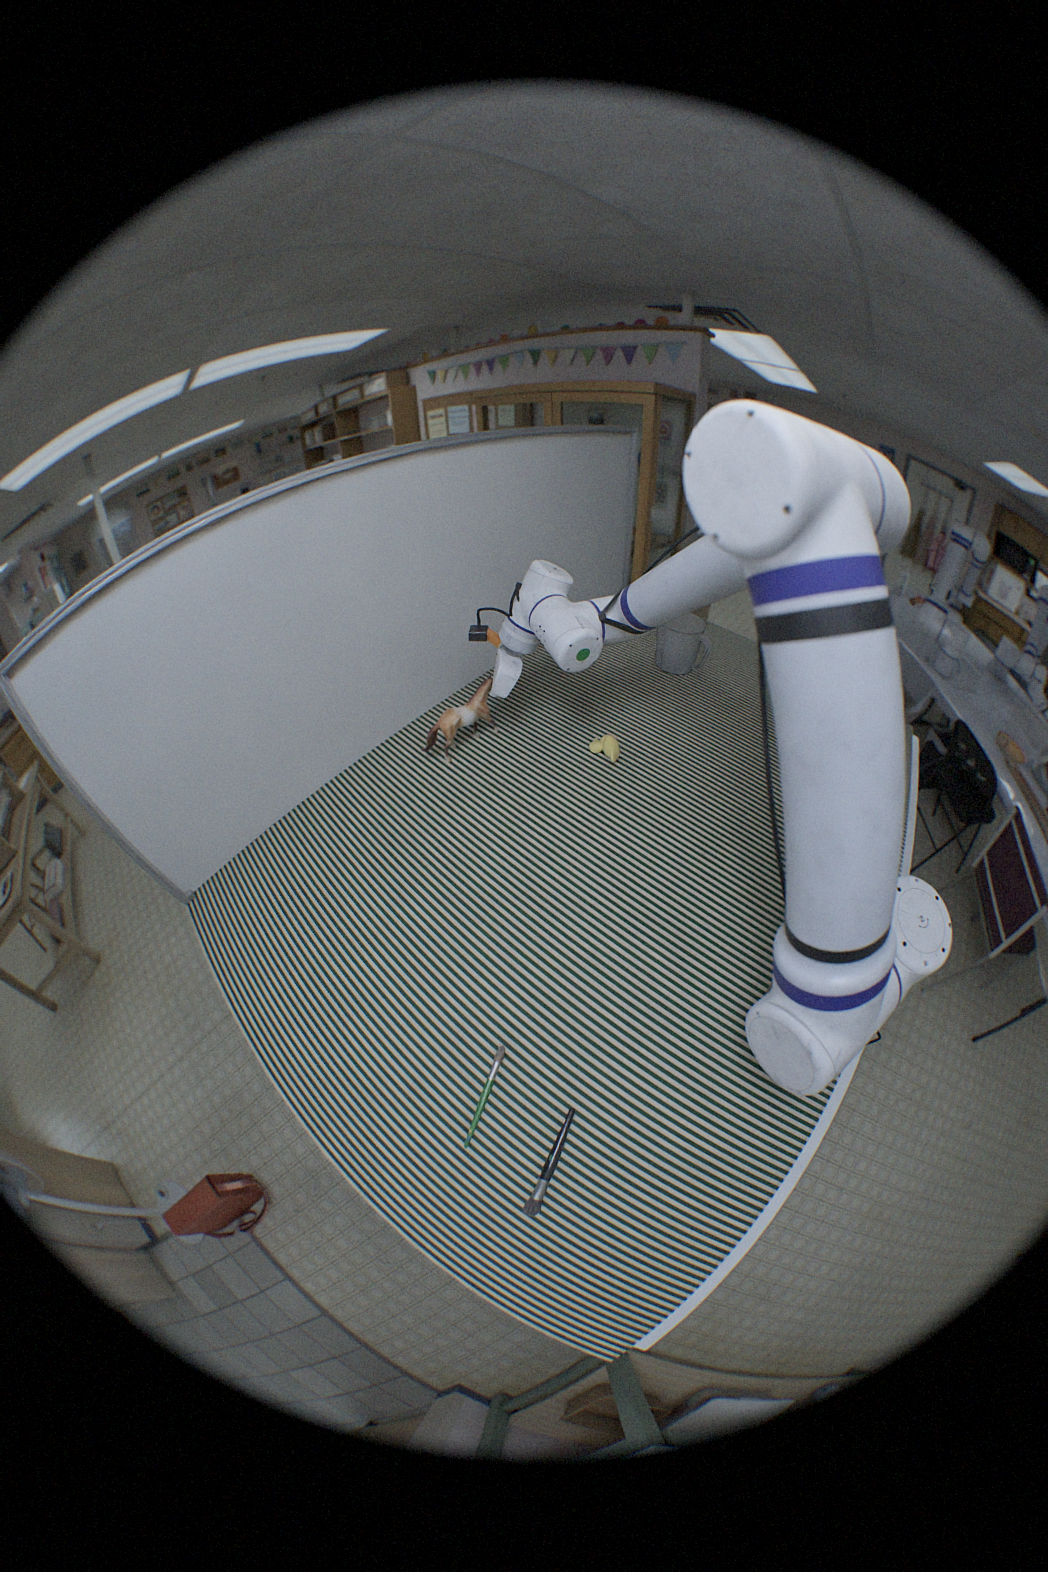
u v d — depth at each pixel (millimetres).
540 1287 300
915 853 1721
